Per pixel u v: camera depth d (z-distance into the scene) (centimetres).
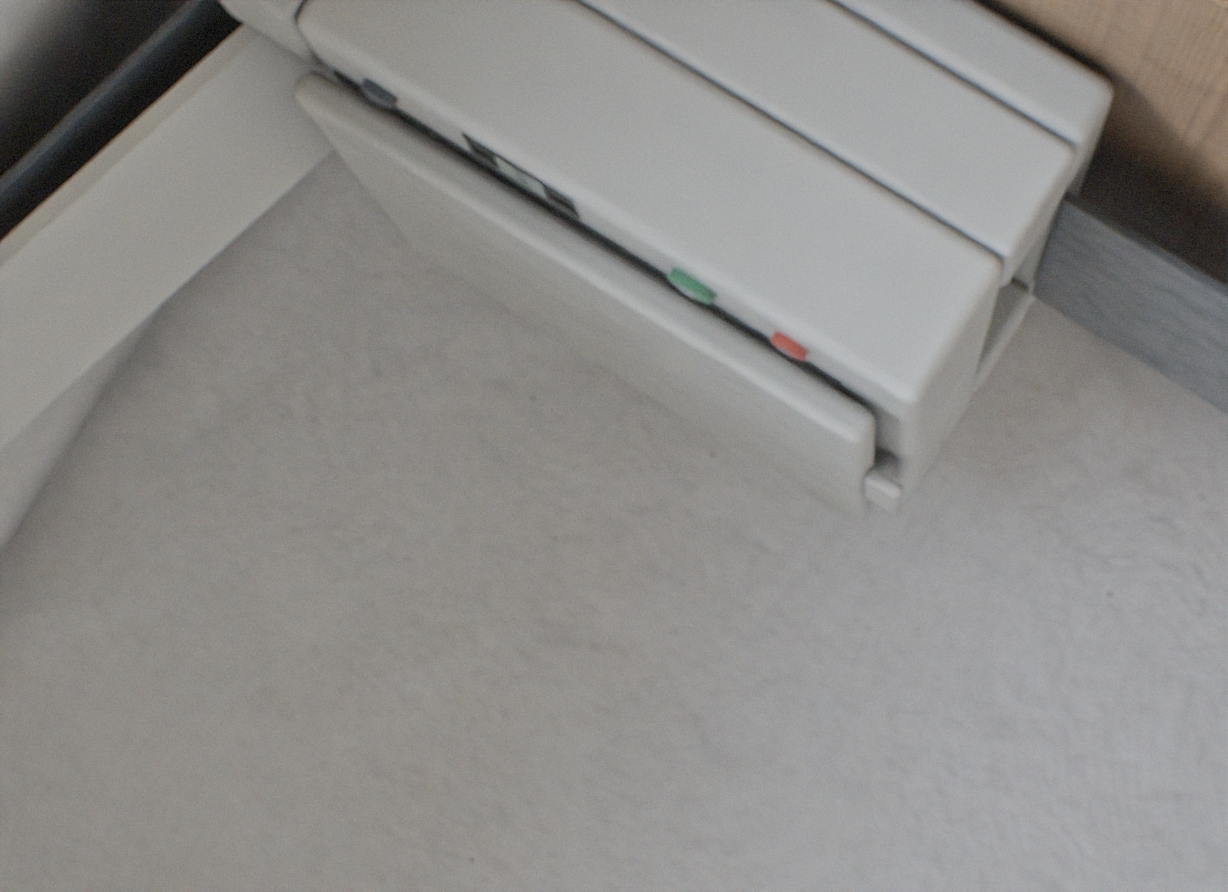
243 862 170.6
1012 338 170.2
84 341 149.2
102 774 171.5
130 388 173.7
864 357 120.3
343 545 171.6
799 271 120.7
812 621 169.6
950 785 168.3
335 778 170.6
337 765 170.7
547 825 169.6
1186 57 113.9
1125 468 169.2
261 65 135.8
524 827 169.7
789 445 141.0
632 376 155.4
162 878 170.8
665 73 121.7
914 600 169.3
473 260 147.7
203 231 148.8
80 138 133.9
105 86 131.9
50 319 142.8
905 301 120.4
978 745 168.4
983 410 170.0
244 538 172.1
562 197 123.4
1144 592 168.6
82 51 140.6
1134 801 167.7
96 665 172.2
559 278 132.2
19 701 172.4
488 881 169.6
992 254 120.5
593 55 122.0
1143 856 167.4
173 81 137.0
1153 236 143.6
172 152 136.5
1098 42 118.9
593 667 170.1
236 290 173.7
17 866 171.4
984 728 168.5
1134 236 128.0
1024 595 169.0
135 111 136.3
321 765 170.7
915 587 169.4
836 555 169.8
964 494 169.7
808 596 169.7
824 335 120.5
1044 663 168.6
